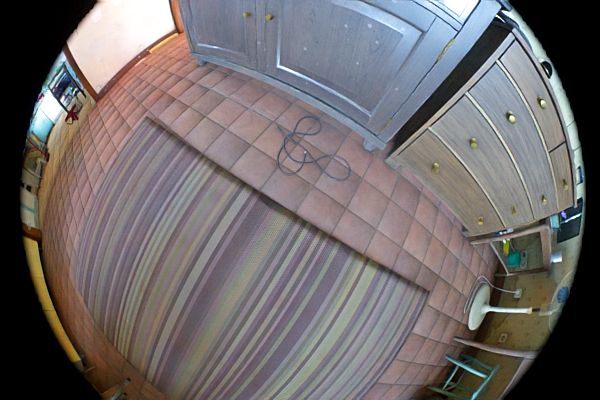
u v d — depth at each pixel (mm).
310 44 463
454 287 671
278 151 738
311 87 647
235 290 558
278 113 797
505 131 252
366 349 539
